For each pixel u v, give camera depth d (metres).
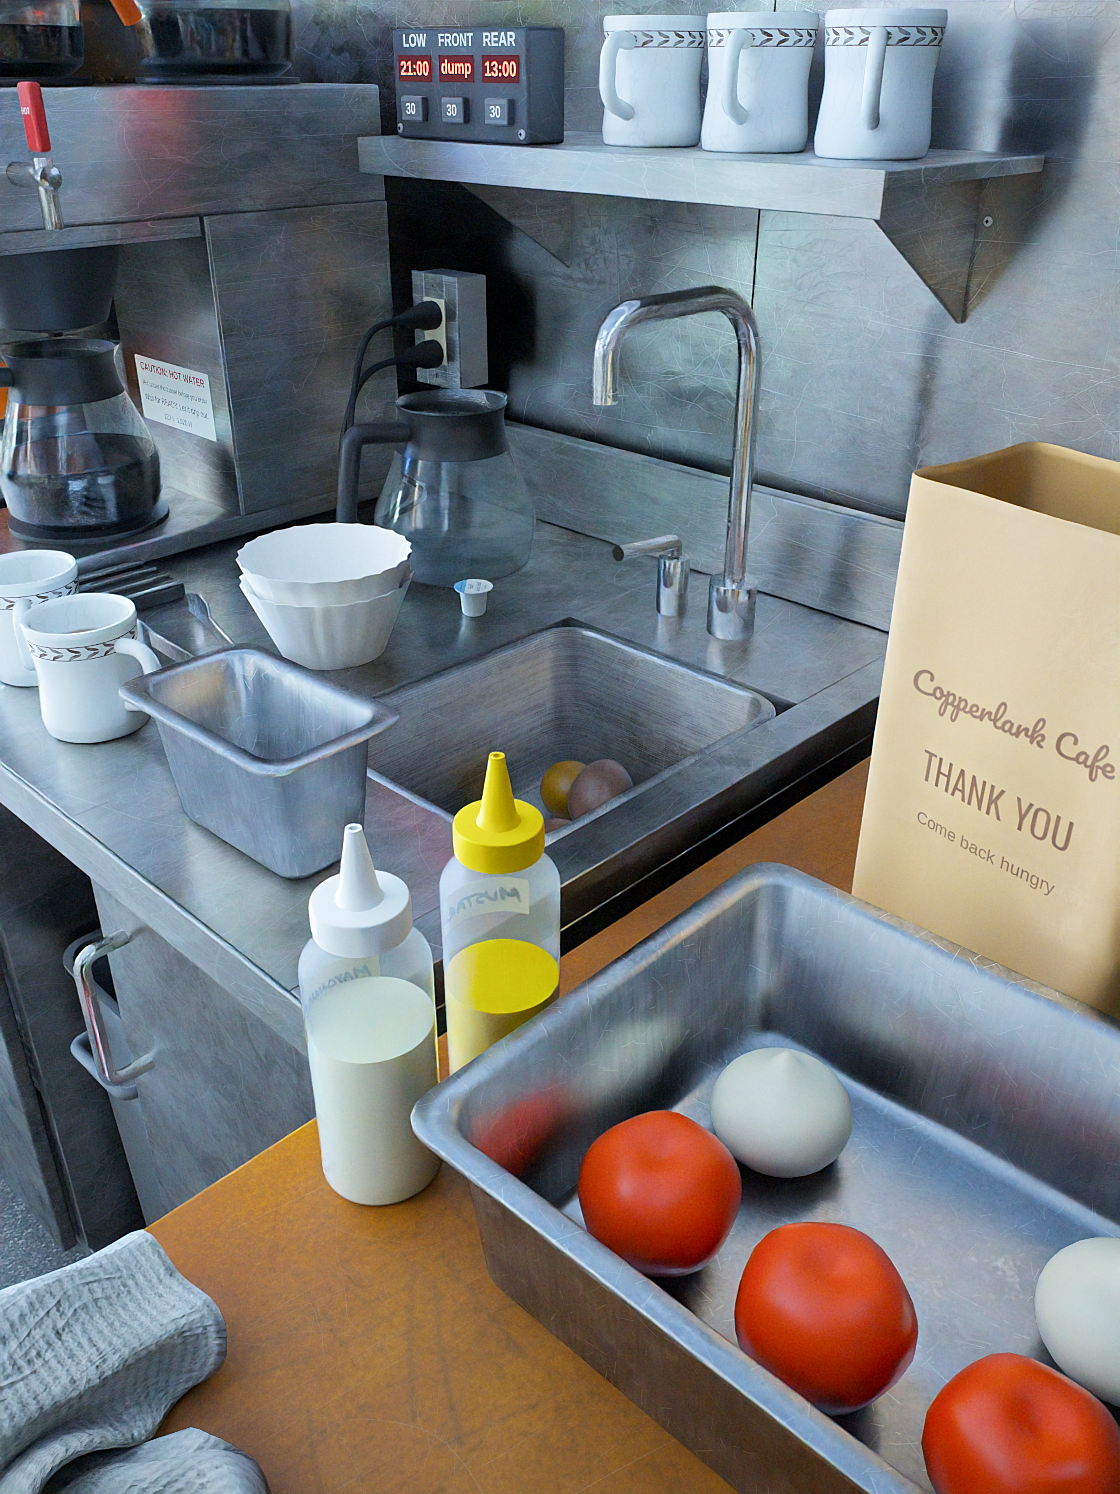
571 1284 0.487
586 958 0.753
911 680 0.652
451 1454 0.484
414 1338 0.528
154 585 1.185
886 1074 0.643
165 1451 0.467
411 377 1.548
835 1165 0.611
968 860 0.655
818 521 1.146
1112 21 0.876
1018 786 0.614
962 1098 0.614
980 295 1.010
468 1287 0.550
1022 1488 0.415
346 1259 0.563
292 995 0.692
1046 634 0.576
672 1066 0.637
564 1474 0.477
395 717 0.771
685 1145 0.542
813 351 1.136
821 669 1.067
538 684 1.150
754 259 1.146
